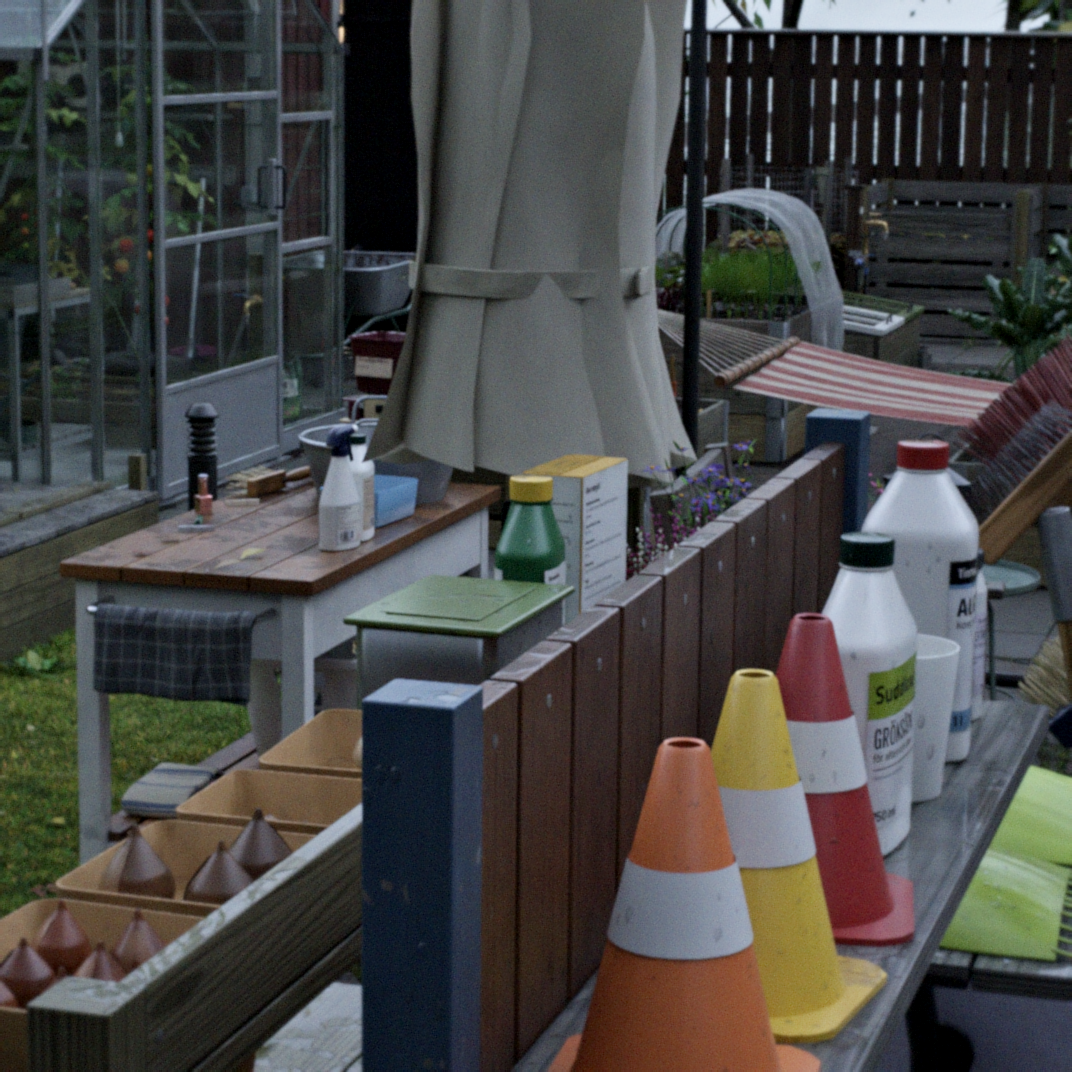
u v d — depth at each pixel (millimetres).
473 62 4278
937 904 1679
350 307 13438
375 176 14815
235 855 1676
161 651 4946
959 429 12403
